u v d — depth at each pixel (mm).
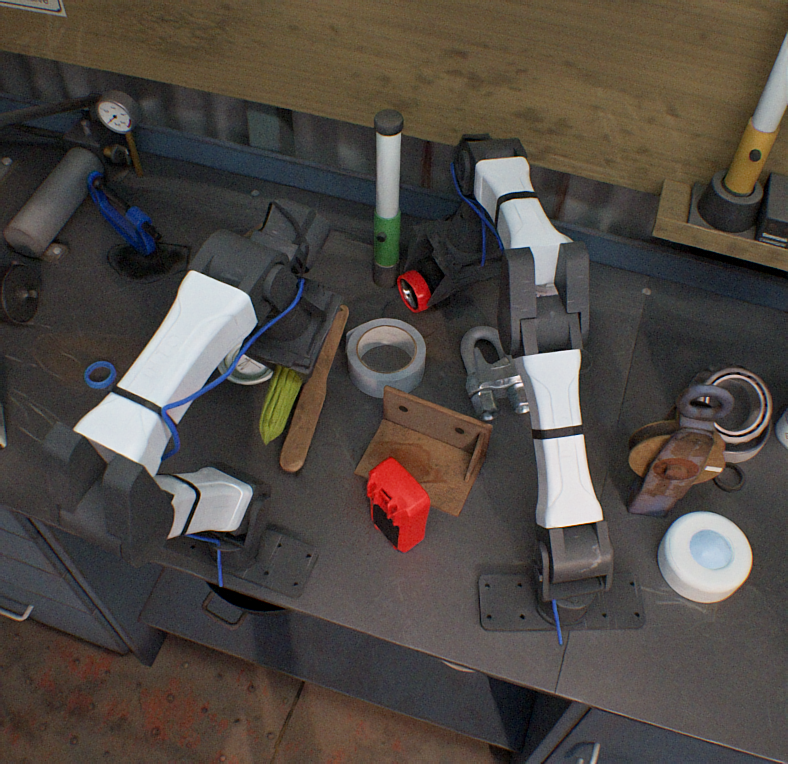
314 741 1813
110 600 1588
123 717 1830
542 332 968
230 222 1435
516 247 957
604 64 1091
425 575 1089
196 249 1400
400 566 1096
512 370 1199
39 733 1806
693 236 1133
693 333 1316
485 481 1166
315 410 1183
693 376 1270
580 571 961
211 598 1698
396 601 1069
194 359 746
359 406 1232
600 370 1274
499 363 1202
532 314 959
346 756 1796
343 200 1468
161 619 1742
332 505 1143
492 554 1106
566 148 1217
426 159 1429
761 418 1173
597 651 1035
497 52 1129
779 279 1303
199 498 868
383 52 1187
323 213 1450
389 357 1282
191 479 892
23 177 1496
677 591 1075
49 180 1381
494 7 1078
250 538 1010
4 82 1604
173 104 1516
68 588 1488
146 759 1783
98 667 1892
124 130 1391
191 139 1468
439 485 1153
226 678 1886
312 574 1088
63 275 1366
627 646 1039
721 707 996
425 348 1236
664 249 1334
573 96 1145
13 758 1774
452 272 1226
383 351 1288
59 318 1316
